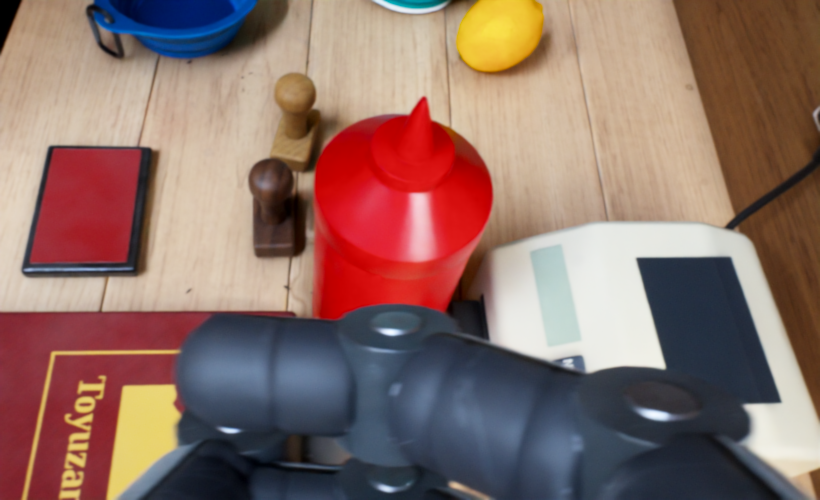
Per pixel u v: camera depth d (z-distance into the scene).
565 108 0.593
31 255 0.453
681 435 0.064
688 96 0.618
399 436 0.083
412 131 0.271
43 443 0.358
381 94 0.576
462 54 0.581
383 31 0.613
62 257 0.455
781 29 0.510
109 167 0.493
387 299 0.324
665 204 0.554
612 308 0.367
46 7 0.579
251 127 0.543
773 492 0.056
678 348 0.358
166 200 0.501
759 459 0.062
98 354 0.385
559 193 0.547
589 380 0.076
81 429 0.364
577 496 0.071
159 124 0.534
